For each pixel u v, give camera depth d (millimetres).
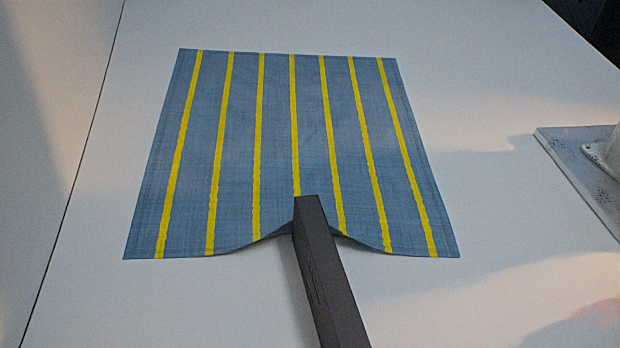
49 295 508
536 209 652
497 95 848
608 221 633
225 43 909
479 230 616
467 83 871
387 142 731
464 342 503
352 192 646
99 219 583
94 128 702
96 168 644
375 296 533
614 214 636
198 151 682
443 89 851
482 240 605
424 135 752
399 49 944
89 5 740
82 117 669
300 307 516
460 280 558
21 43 496
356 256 571
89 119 701
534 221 635
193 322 495
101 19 802
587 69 929
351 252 574
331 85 833
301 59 887
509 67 920
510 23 1053
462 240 602
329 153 702
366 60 902
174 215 594
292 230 571
